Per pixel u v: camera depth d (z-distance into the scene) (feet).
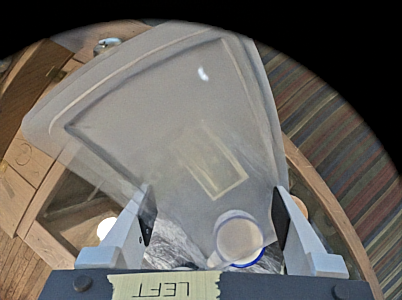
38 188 1.751
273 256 1.555
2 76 0.917
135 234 0.383
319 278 0.213
